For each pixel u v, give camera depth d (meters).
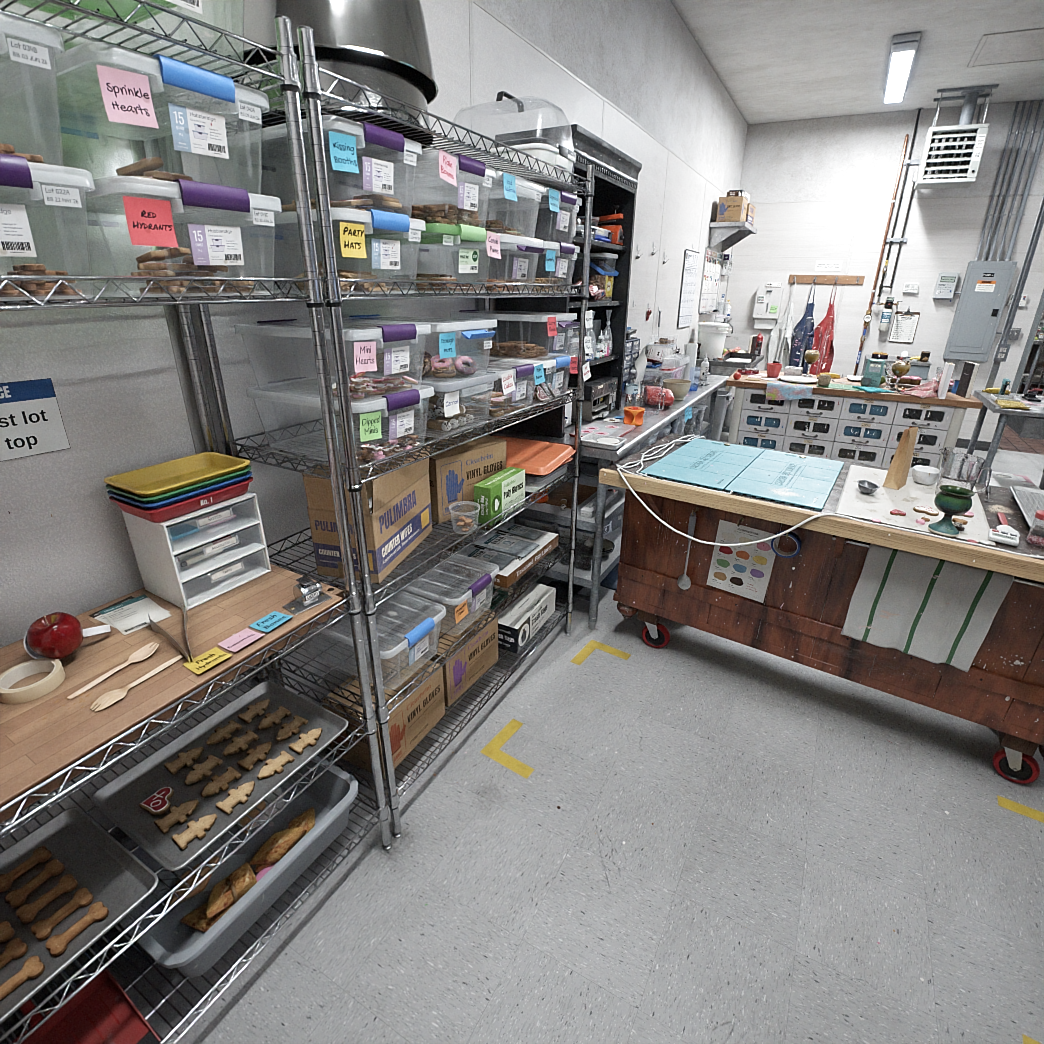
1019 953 1.293
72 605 1.138
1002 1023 1.161
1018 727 1.656
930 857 1.534
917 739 1.956
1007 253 5.033
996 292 5.120
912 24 3.427
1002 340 3.614
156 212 0.747
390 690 1.649
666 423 2.706
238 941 1.318
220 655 1.000
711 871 1.504
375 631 1.305
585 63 2.539
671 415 2.800
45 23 0.642
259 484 1.483
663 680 2.257
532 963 1.289
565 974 1.267
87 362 1.075
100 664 0.973
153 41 0.709
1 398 0.967
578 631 2.577
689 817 1.663
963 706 1.730
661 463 2.102
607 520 2.464
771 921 1.378
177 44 0.701
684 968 1.279
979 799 1.714
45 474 1.051
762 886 1.464
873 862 1.524
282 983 1.237
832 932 1.351
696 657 2.401
